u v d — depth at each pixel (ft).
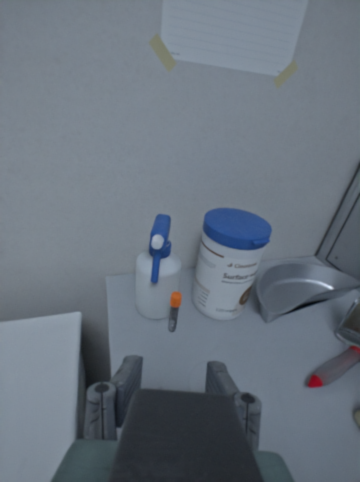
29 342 1.221
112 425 0.355
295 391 1.126
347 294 1.763
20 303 1.591
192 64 1.158
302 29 1.211
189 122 1.292
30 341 1.226
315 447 0.949
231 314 1.401
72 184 1.292
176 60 1.132
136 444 0.179
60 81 1.055
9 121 1.078
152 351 1.217
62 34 0.980
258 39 1.177
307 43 1.251
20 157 1.161
